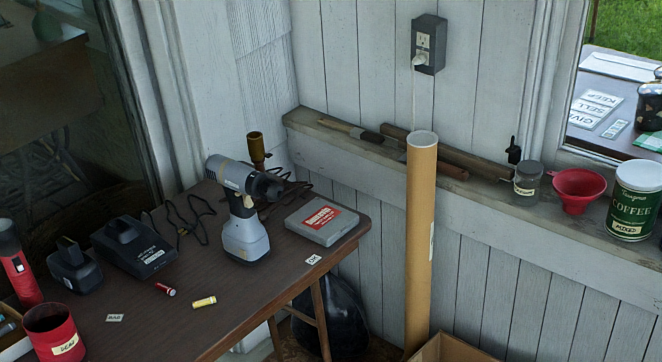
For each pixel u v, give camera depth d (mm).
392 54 1896
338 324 2334
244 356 2492
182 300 1612
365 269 2381
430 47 1751
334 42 1993
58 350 1447
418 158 1797
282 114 2175
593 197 1720
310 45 2052
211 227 1791
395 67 1917
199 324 1558
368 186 2123
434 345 2190
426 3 1752
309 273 1668
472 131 1877
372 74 1973
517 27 1646
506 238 1912
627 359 1917
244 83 2016
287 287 1630
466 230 1982
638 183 1621
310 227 1741
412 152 1795
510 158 1845
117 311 1594
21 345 1499
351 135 2072
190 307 1595
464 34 1736
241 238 1639
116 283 1658
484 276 2065
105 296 1629
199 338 1529
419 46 1769
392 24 1846
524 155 1841
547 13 1611
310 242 1738
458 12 1714
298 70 2135
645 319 1811
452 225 2004
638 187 1613
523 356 2153
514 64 1699
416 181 1843
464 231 1989
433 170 1833
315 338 2404
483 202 1875
